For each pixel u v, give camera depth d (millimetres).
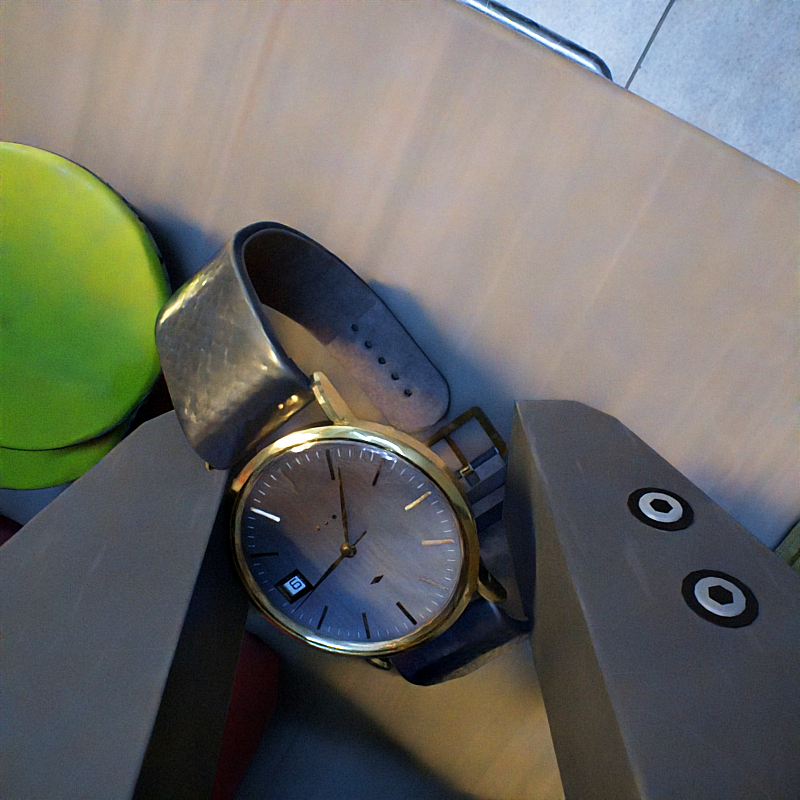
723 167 121
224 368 88
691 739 61
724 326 131
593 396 140
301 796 196
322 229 135
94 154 136
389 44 121
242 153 132
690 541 82
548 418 104
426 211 131
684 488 91
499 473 141
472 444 148
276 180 133
